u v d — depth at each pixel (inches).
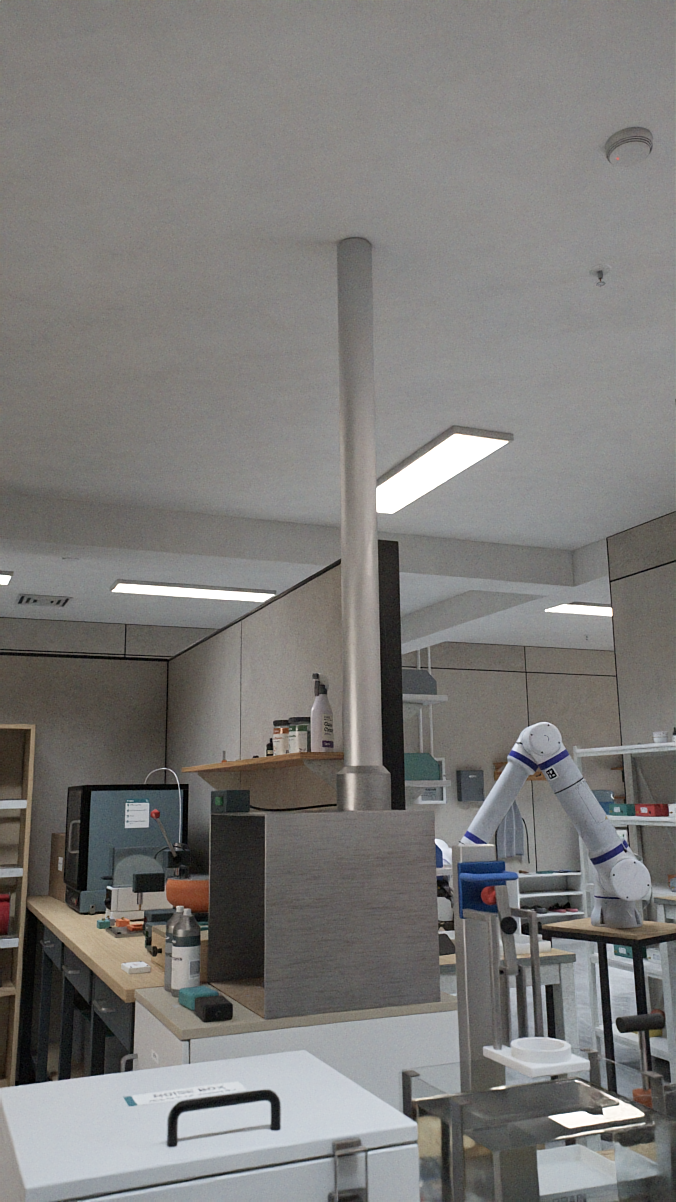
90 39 80.56
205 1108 39.71
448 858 150.13
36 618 332.05
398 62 83.29
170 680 208.40
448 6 77.64
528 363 140.80
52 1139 40.10
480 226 106.97
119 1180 36.55
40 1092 46.52
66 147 93.52
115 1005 105.18
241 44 81.15
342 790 96.50
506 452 177.08
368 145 93.59
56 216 104.35
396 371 142.77
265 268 114.75
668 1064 199.83
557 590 251.26
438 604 313.23
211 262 113.36
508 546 241.80
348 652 99.60
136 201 101.84
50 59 82.67
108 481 190.41
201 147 93.61
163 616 331.47
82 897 157.60
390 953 86.51
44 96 86.89
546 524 224.60
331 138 92.54
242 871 100.79
